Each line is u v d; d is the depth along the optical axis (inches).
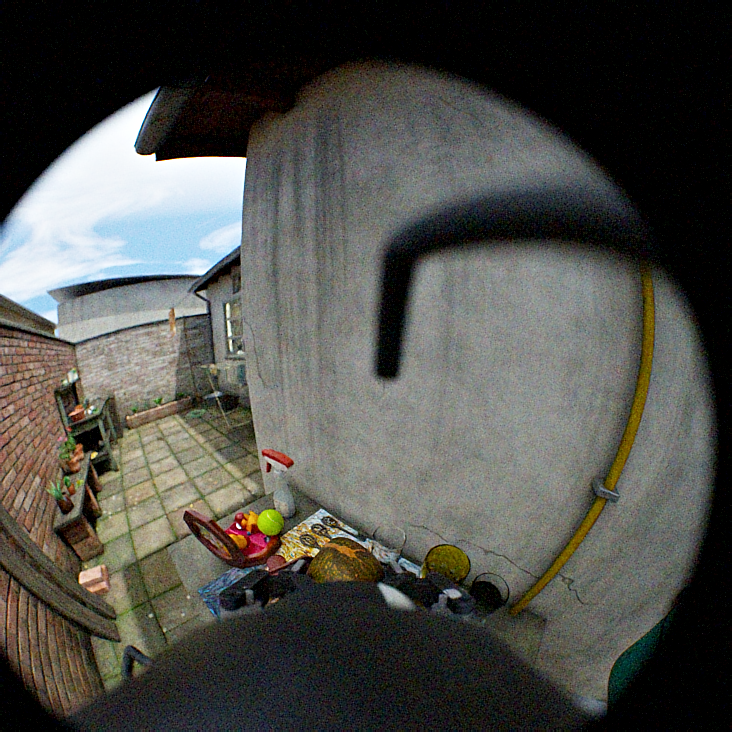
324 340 19.75
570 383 8.19
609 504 7.20
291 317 21.49
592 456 7.97
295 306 20.59
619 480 6.55
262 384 29.05
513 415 11.39
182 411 173.96
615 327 4.87
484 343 11.27
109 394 123.95
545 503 10.91
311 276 17.97
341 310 17.39
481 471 13.96
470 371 12.52
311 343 20.93
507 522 13.28
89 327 123.70
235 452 111.01
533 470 11.21
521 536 12.60
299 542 23.15
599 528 7.81
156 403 159.62
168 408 163.94
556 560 9.92
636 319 3.48
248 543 20.79
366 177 10.38
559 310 7.24
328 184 12.45
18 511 19.40
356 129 7.62
